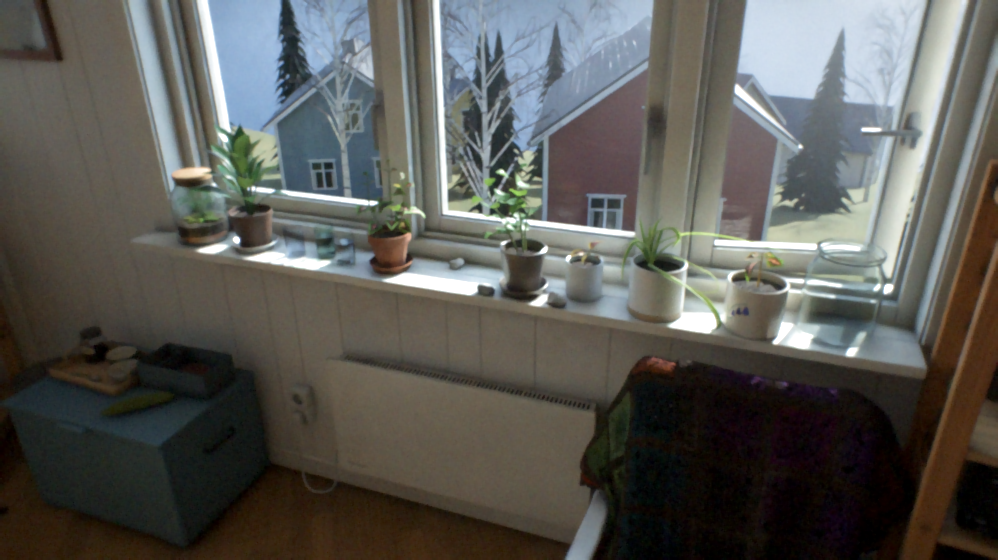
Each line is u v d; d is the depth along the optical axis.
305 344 2.164
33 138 2.221
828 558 1.354
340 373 2.023
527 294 1.701
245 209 1.994
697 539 1.432
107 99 2.047
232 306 2.210
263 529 2.161
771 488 1.378
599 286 1.695
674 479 1.450
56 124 2.161
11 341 2.579
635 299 1.606
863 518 1.428
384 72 1.780
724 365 1.689
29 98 2.157
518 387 1.938
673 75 1.536
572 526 1.942
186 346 2.222
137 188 2.149
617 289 1.758
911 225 1.516
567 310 1.656
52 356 2.661
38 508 2.257
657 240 1.618
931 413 1.474
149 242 2.077
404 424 2.014
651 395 1.531
